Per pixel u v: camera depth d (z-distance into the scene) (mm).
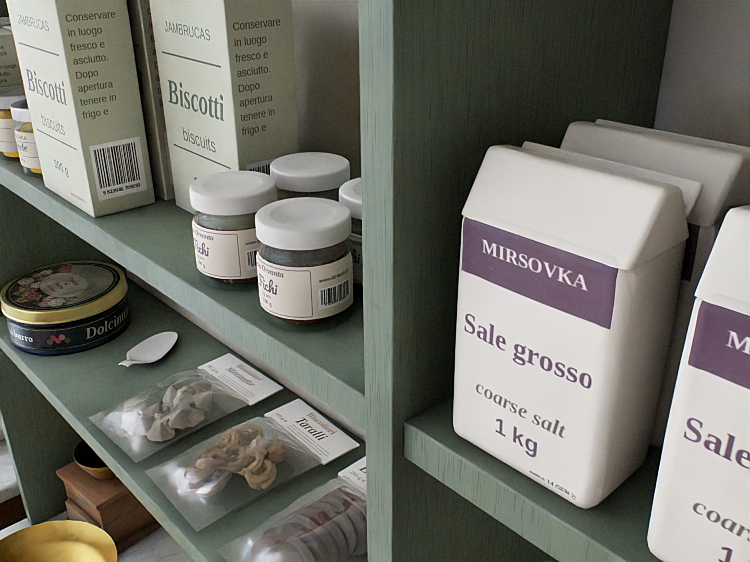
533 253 309
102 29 622
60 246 1161
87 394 946
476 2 335
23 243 1120
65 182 699
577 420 320
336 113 719
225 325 522
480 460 370
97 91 635
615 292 287
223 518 750
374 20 313
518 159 323
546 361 321
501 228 319
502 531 521
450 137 352
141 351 1031
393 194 338
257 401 907
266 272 472
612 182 293
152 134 689
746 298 251
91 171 654
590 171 301
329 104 723
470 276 341
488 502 366
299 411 887
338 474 788
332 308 479
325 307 476
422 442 391
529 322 322
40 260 1146
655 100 475
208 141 615
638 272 286
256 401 906
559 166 310
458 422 378
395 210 342
